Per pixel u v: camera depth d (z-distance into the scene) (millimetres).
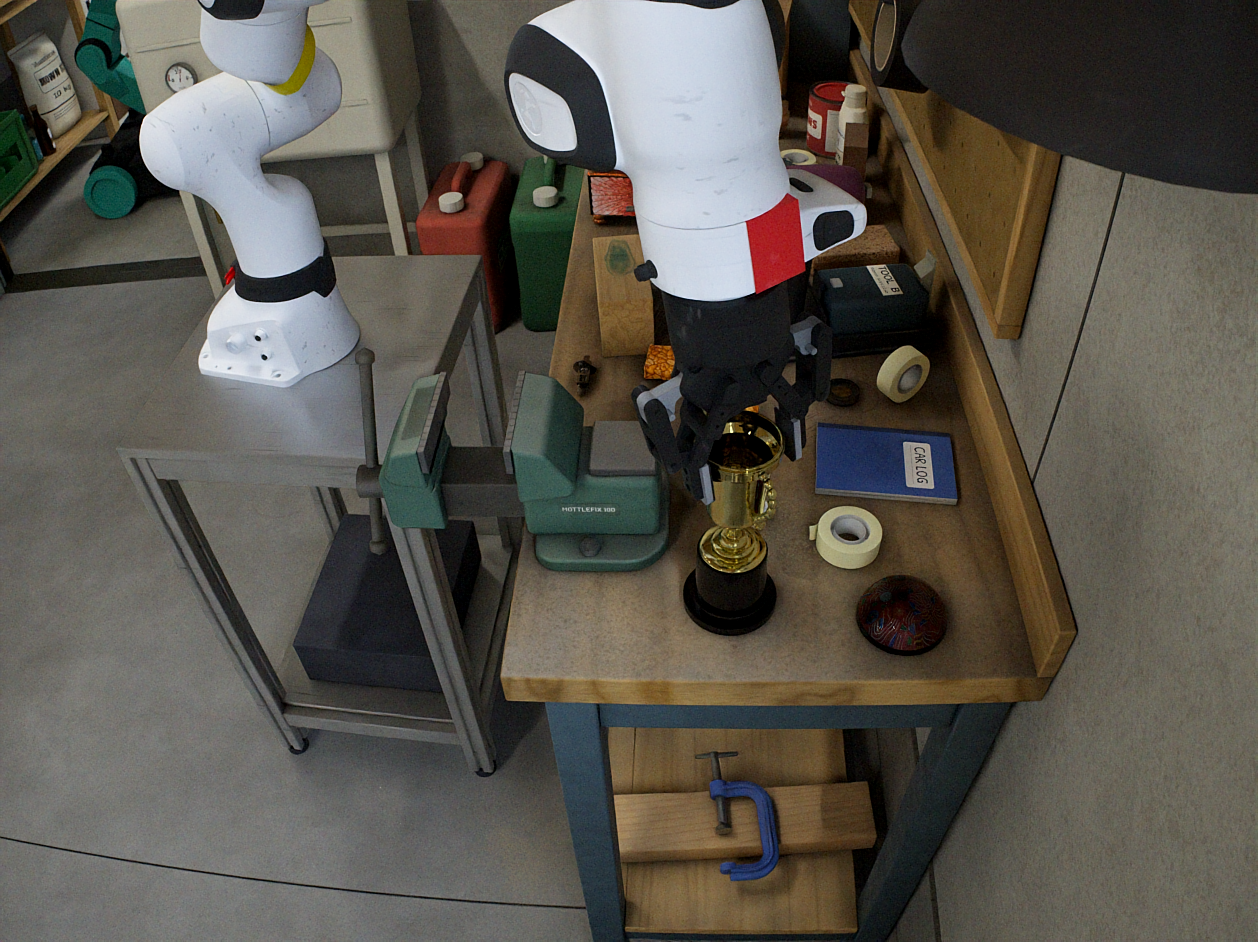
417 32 2293
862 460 886
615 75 465
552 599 804
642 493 788
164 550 2041
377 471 838
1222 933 428
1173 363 525
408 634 1533
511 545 1791
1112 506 619
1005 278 771
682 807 1308
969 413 918
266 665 1506
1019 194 728
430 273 1364
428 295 1323
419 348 1236
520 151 2524
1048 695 731
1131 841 555
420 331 1263
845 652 747
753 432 692
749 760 1395
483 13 2251
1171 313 525
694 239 504
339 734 1693
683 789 1369
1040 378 762
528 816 1564
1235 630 450
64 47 3531
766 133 472
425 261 1388
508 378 2384
